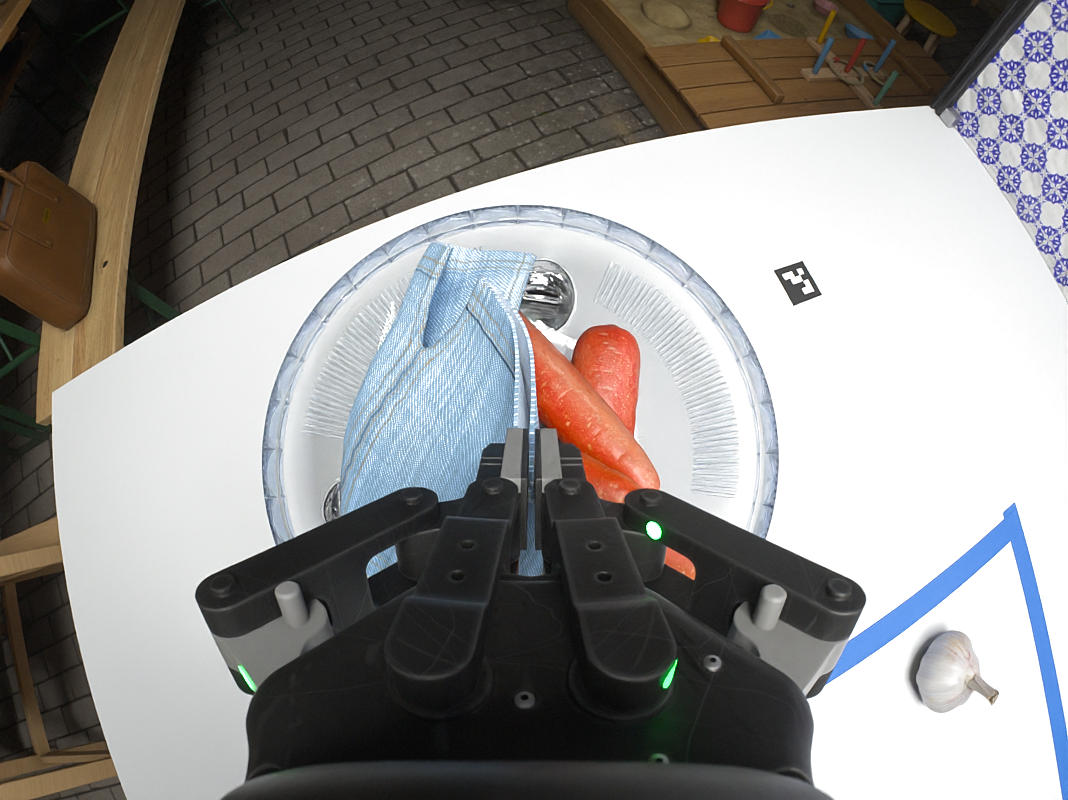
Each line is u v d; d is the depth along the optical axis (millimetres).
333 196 1232
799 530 295
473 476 219
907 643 266
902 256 349
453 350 229
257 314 351
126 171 735
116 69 872
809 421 315
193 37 1596
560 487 113
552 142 1250
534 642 69
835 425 313
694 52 1079
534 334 251
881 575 282
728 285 343
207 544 304
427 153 1256
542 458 132
